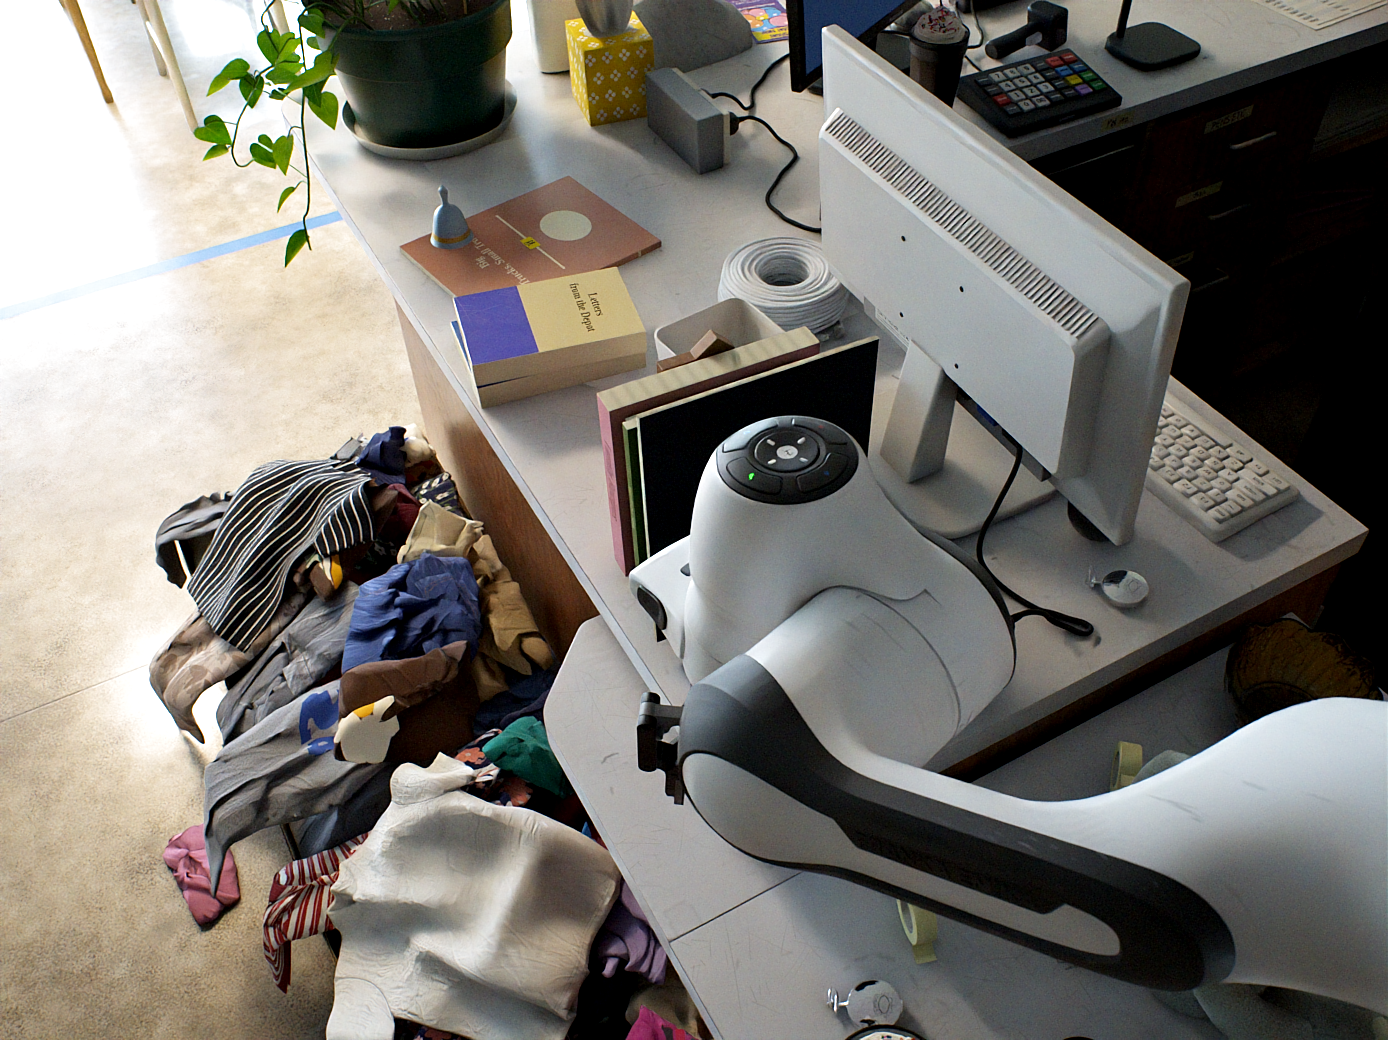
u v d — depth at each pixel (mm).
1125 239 1062
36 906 2094
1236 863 445
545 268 1746
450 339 1656
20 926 2070
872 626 585
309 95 1815
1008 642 613
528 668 2020
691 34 2151
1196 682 1343
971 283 1210
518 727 1888
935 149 1234
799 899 1176
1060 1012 1100
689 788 583
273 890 1892
